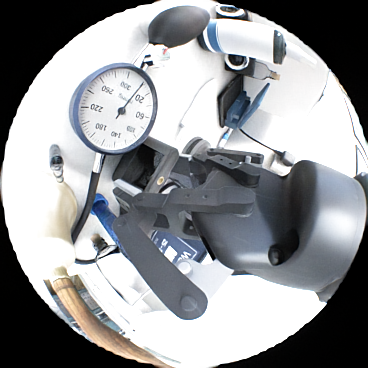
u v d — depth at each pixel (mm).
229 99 229
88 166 94
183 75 120
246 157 105
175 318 249
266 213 54
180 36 51
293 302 214
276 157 318
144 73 63
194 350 255
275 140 361
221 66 160
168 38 50
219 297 324
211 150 123
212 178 84
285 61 116
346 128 216
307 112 189
